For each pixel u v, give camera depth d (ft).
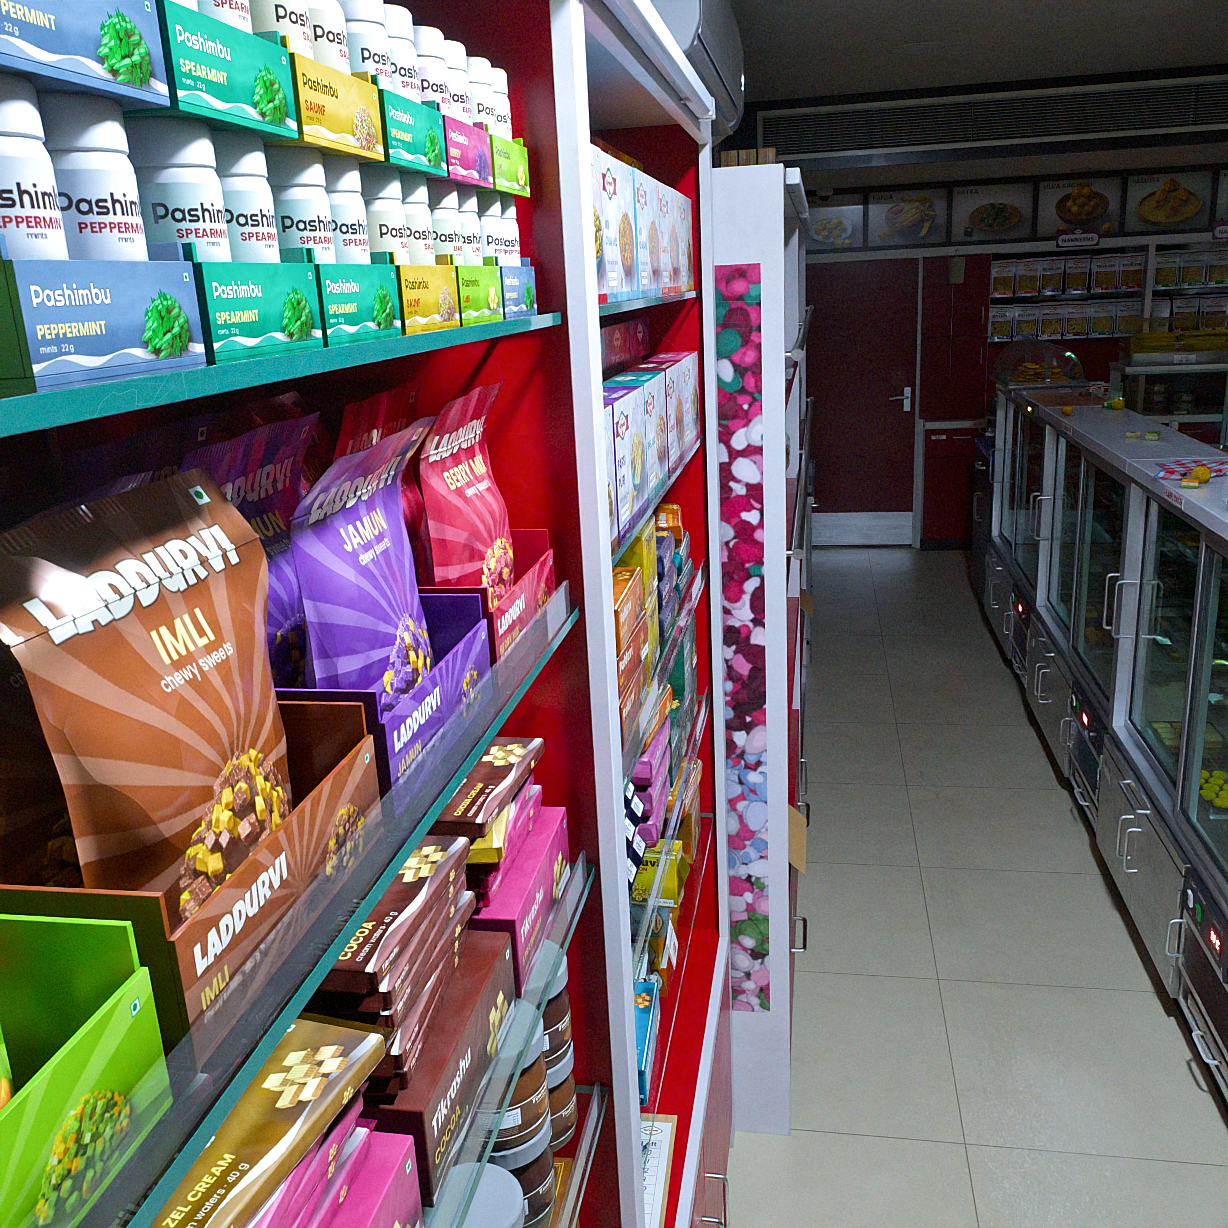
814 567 23.745
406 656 2.196
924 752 14.440
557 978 3.338
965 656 17.887
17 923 1.273
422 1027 2.326
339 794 1.775
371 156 1.890
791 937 8.675
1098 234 22.488
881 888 11.328
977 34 13.757
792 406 10.804
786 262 10.448
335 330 1.751
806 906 11.078
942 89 17.626
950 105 17.834
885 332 23.883
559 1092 3.440
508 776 3.065
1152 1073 8.575
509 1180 2.976
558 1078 3.410
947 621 19.688
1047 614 14.387
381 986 2.166
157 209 1.386
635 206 4.398
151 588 1.527
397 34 2.090
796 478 10.942
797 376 10.718
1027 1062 8.763
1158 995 9.472
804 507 8.221
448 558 2.682
